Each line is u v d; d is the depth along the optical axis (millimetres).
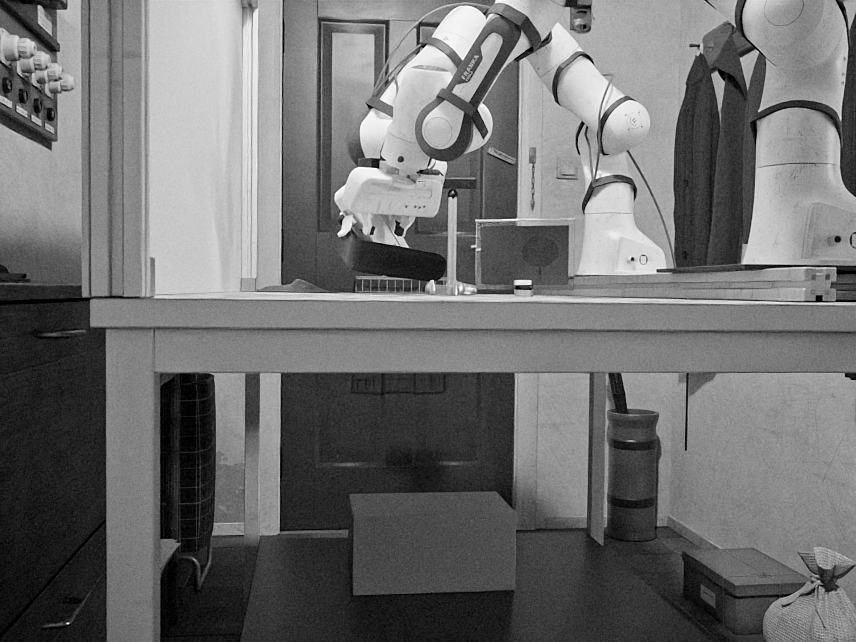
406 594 2013
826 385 2467
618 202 2058
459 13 1922
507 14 1471
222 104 1829
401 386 3413
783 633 2228
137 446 746
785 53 1221
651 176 3483
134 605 751
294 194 3336
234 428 3330
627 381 3504
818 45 1215
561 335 788
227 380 3320
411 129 1629
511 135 3425
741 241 2963
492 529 2035
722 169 2872
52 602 1333
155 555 762
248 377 2386
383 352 769
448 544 2023
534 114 3400
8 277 1299
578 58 2028
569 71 2025
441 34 1896
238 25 2227
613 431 3348
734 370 809
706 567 2578
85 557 1525
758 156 1298
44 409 1273
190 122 1338
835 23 1213
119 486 746
